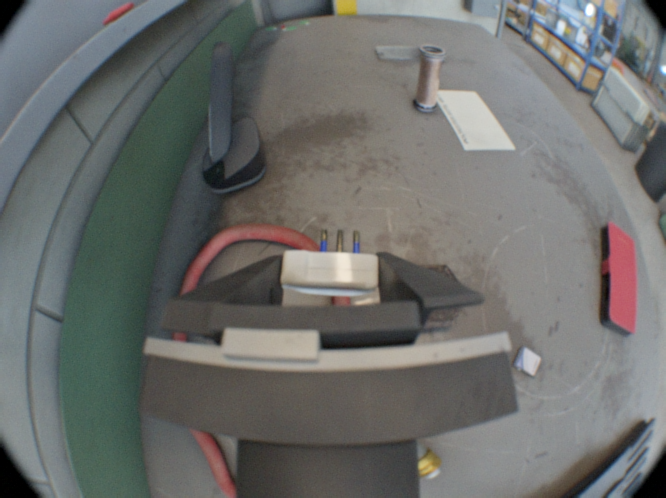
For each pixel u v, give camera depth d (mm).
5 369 66
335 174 335
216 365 60
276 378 58
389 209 305
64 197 188
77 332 156
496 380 54
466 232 284
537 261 258
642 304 197
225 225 315
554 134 354
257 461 50
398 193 314
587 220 273
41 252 153
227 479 171
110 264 218
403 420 50
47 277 159
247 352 58
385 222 298
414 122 372
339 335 63
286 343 60
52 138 156
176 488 167
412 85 422
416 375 57
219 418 51
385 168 333
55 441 91
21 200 122
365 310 65
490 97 402
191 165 374
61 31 97
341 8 731
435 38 538
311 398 55
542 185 305
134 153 255
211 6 457
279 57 520
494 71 454
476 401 51
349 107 399
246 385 57
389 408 53
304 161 350
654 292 868
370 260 152
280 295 151
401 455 53
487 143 344
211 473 182
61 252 184
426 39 533
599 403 160
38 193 147
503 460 165
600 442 130
